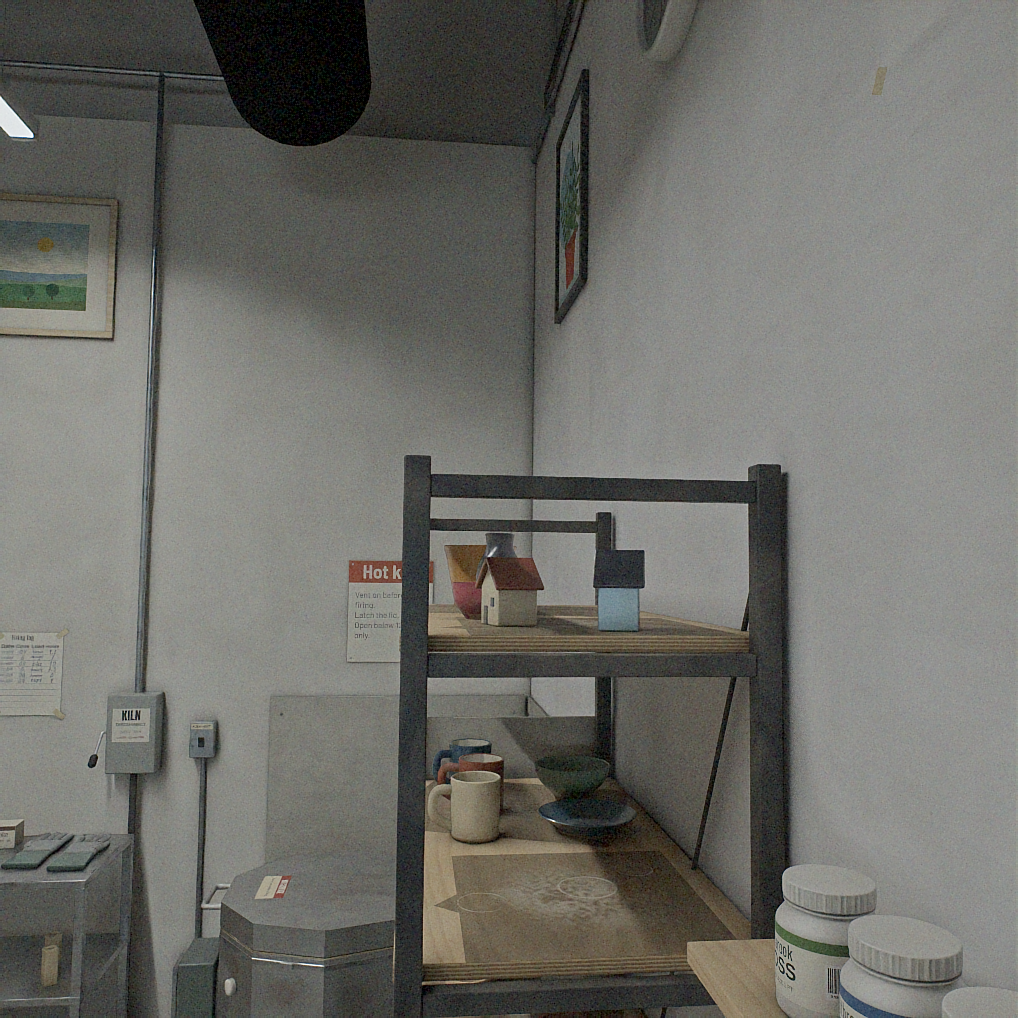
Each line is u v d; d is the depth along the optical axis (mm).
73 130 3103
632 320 1758
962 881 680
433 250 3219
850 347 871
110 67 3093
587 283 2234
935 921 714
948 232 713
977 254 676
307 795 3031
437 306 3207
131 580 3025
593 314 2150
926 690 732
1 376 3021
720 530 1231
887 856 787
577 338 2359
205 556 3058
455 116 3354
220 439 3089
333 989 2125
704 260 1322
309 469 3117
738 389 1172
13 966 2626
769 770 983
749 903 1102
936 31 735
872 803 814
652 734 1557
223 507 3075
